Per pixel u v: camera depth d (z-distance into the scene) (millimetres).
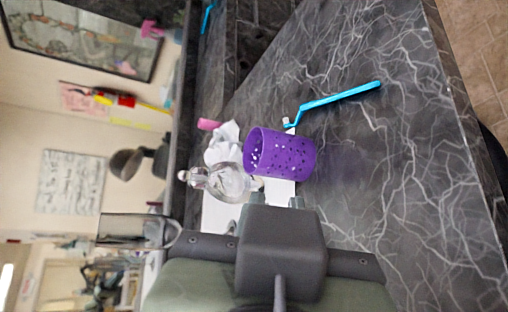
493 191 198
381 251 254
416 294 220
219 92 792
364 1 327
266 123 500
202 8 1239
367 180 281
